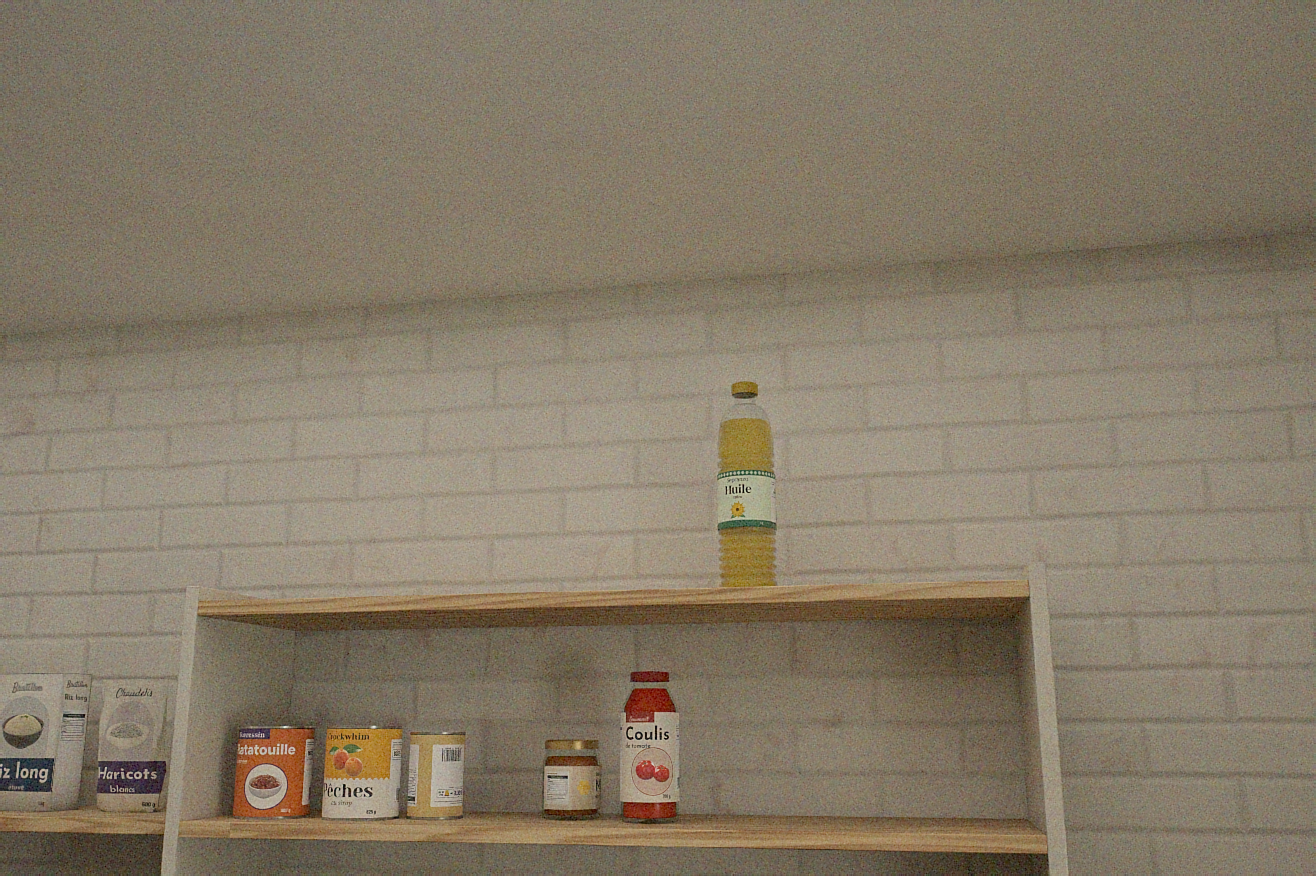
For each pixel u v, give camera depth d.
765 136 1.412
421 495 1.879
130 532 1.975
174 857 1.546
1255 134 1.408
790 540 1.740
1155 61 1.255
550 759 1.582
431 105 1.342
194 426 1.994
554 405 1.866
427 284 1.879
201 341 2.028
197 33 1.204
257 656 1.758
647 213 1.622
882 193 1.562
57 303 1.961
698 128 1.394
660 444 1.815
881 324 1.784
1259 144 1.432
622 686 1.745
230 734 1.681
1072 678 1.618
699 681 1.723
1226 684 1.576
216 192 1.558
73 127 1.391
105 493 2.001
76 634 1.954
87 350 2.073
